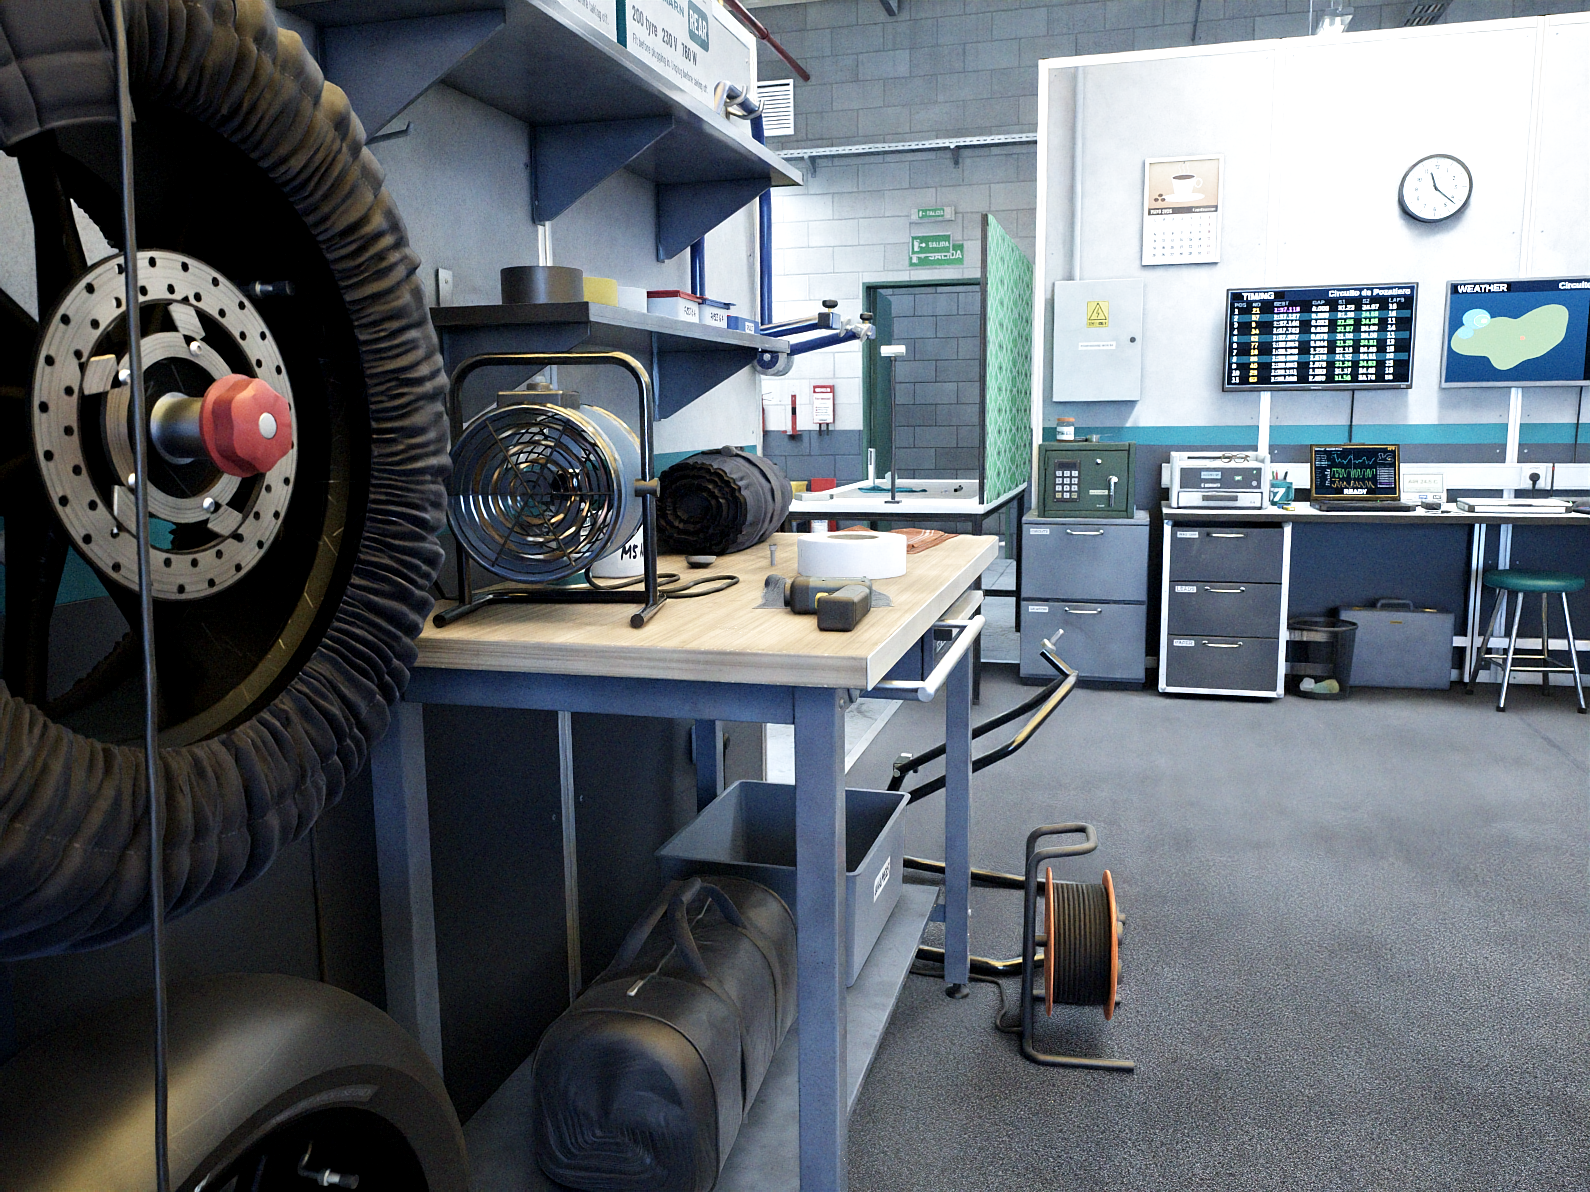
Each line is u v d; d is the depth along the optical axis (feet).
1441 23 26.386
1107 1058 7.004
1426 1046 7.093
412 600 3.212
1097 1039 7.216
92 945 2.410
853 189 30.270
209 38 2.452
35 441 2.179
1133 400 16.845
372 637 3.060
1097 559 15.916
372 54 4.331
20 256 3.229
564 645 4.148
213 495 2.605
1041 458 16.051
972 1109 6.509
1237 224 16.403
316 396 3.170
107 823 2.275
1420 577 16.421
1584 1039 7.151
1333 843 10.408
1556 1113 6.408
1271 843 10.426
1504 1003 7.592
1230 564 15.201
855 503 15.524
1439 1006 7.564
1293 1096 6.595
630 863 7.341
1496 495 16.034
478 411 5.219
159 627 2.797
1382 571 16.537
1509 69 15.308
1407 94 15.647
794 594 4.618
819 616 4.283
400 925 4.614
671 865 6.595
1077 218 16.799
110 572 2.348
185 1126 2.583
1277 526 15.982
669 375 7.451
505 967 5.883
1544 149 15.330
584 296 5.329
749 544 6.845
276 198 2.881
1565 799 11.493
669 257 7.479
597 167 5.844
